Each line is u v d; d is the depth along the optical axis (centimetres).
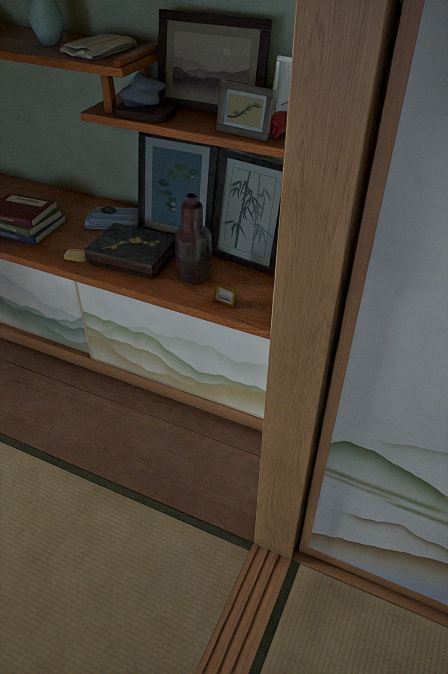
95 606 156.4
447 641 149.9
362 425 123.8
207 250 180.4
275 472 143.1
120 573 163.7
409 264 94.7
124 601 157.5
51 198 236.8
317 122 82.8
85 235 213.2
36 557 167.4
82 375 227.3
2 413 211.2
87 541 171.5
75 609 155.7
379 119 85.5
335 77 77.9
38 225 208.5
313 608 156.4
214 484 187.5
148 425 207.1
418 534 139.2
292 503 148.5
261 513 158.5
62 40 187.5
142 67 171.6
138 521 176.8
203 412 212.3
